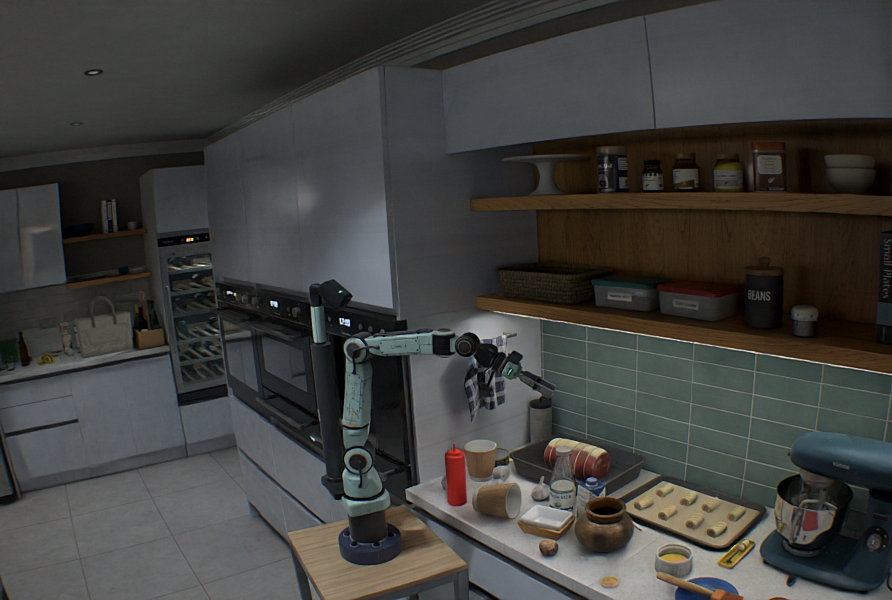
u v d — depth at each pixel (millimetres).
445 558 1517
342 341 2140
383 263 1740
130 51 1912
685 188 1374
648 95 1209
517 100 1520
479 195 1884
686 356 1652
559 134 1431
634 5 1577
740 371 1515
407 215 1731
